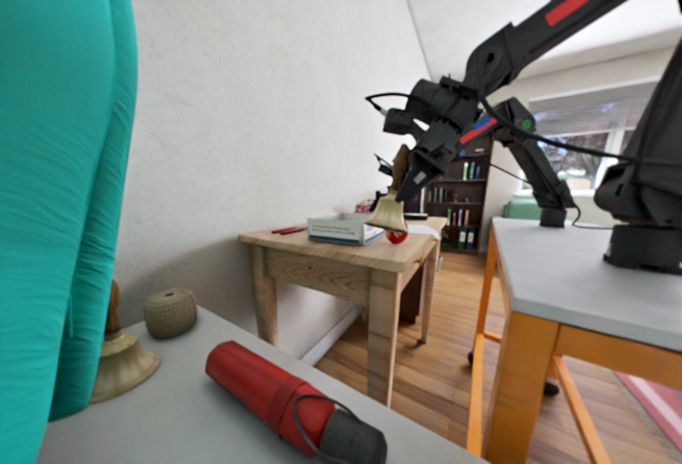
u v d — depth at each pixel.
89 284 0.196
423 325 1.241
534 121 0.585
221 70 0.553
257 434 0.225
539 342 0.200
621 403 0.896
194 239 0.542
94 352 0.208
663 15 1.792
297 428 0.197
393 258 0.395
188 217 0.525
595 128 2.493
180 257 0.519
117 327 0.281
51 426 0.230
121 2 0.183
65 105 0.161
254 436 0.223
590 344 0.181
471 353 1.082
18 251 0.143
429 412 0.851
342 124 1.081
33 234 0.150
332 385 0.284
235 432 0.226
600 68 2.422
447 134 0.342
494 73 0.310
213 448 0.212
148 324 0.360
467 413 0.848
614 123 2.450
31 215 0.149
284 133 0.759
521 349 0.209
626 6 1.712
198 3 0.494
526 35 0.291
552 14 0.277
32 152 0.149
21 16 0.141
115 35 0.183
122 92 0.191
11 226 0.141
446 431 0.782
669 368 0.159
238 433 0.225
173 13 0.457
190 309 0.390
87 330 0.201
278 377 0.237
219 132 0.566
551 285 0.231
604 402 0.899
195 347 0.352
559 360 0.864
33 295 0.149
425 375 1.027
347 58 1.054
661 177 0.256
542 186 0.654
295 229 0.652
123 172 0.202
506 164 2.994
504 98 2.891
